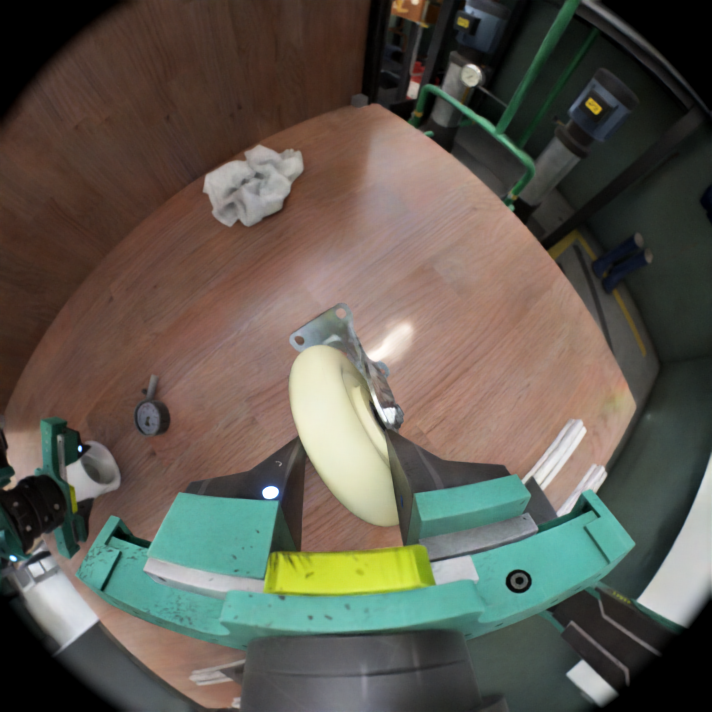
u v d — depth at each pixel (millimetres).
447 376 393
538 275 435
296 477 106
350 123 469
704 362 821
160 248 397
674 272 893
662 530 513
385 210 431
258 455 358
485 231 440
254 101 346
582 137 565
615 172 926
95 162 226
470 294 416
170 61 173
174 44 149
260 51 248
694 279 755
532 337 413
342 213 425
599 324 1263
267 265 402
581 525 61
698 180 412
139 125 237
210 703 223
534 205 1022
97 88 126
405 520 90
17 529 72
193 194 418
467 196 451
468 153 1292
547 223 1346
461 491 76
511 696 350
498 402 392
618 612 86
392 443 120
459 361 398
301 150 446
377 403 162
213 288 391
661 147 333
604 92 338
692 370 913
